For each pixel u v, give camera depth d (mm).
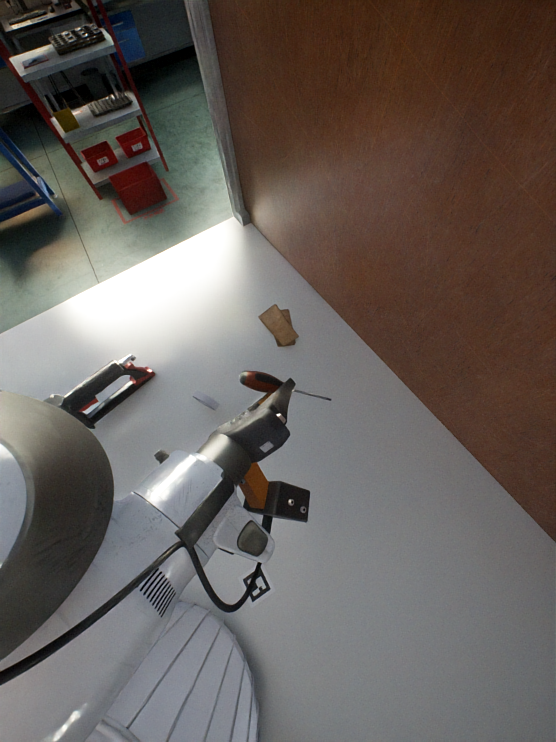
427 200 364
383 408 635
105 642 132
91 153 2588
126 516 172
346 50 350
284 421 230
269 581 516
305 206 613
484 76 254
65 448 98
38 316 846
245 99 590
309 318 757
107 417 685
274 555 533
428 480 564
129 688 466
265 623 491
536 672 437
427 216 376
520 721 417
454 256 374
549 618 462
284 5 391
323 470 590
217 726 438
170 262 896
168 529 167
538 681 432
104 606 120
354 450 601
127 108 2292
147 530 165
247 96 579
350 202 487
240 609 502
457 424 565
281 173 624
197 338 761
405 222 412
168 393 698
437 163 329
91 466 105
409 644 463
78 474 97
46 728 114
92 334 799
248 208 896
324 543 534
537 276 303
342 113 404
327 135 450
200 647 481
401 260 458
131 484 612
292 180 602
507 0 219
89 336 797
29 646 123
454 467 570
